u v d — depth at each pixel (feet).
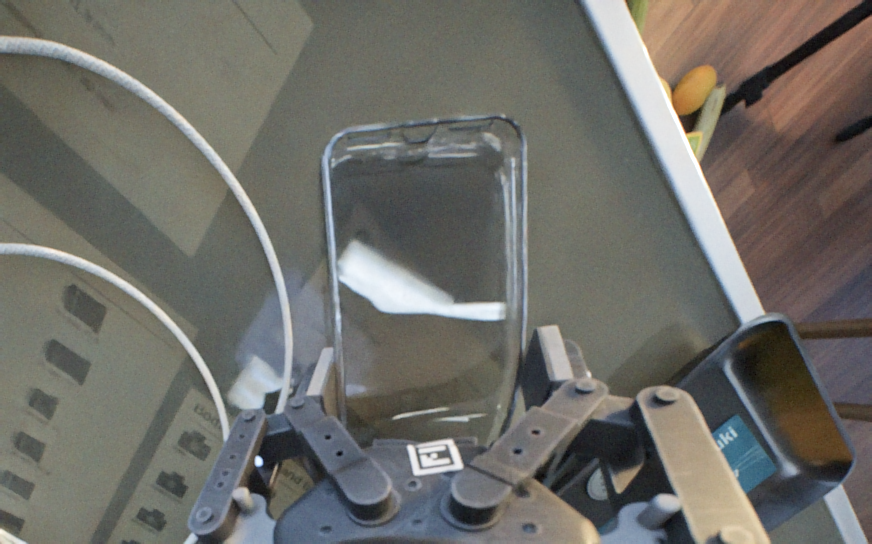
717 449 0.271
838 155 2.674
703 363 0.503
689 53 2.392
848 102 2.538
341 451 0.332
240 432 0.409
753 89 2.312
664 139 0.440
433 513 0.293
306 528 0.311
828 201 2.804
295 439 0.435
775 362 0.527
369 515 0.291
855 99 2.532
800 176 2.723
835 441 0.576
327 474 0.328
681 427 0.289
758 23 2.340
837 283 3.078
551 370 0.367
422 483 0.314
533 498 0.282
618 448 0.345
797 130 2.598
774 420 0.593
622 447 0.342
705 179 2.708
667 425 0.293
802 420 0.576
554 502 0.277
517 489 0.272
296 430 0.390
